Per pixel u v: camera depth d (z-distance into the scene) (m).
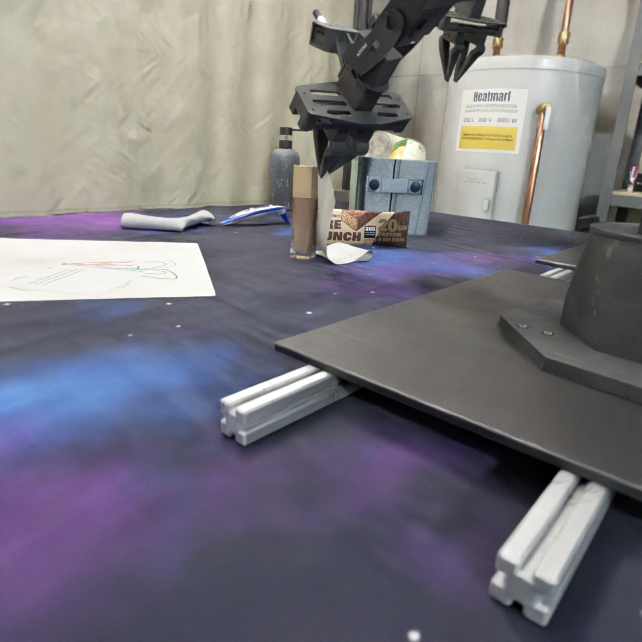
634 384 0.269
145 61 1.067
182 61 1.123
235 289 0.539
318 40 0.575
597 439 0.229
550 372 0.301
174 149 1.168
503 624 0.163
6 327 0.394
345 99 0.563
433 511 0.216
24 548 0.182
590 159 1.708
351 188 1.250
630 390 0.270
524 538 0.174
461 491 0.230
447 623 0.163
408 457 0.254
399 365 0.299
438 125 2.036
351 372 0.286
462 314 0.407
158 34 1.074
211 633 0.155
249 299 0.506
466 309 0.421
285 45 1.330
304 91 0.539
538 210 1.436
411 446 0.264
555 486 0.203
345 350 0.317
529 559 0.169
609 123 1.648
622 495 0.233
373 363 0.300
